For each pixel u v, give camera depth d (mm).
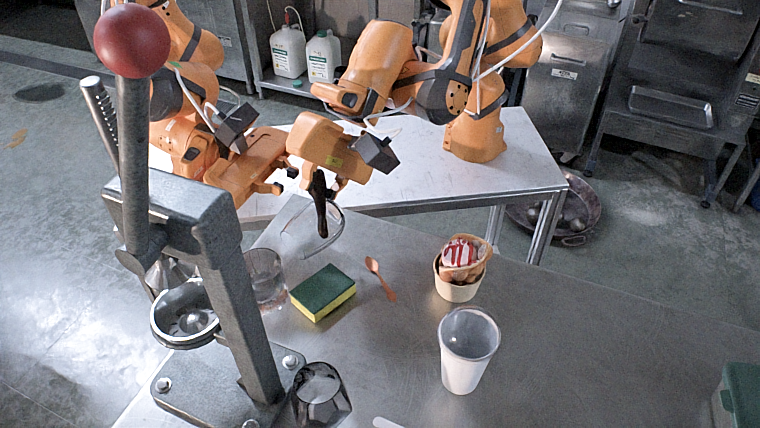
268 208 1338
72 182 2579
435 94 853
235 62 2949
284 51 2902
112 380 1810
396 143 1529
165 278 638
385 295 971
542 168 1448
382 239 1071
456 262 901
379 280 996
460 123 1430
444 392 834
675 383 836
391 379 851
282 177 1423
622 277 2136
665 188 2530
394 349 890
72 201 2478
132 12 302
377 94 854
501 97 1344
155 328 698
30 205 2460
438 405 818
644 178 2584
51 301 2053
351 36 3404
